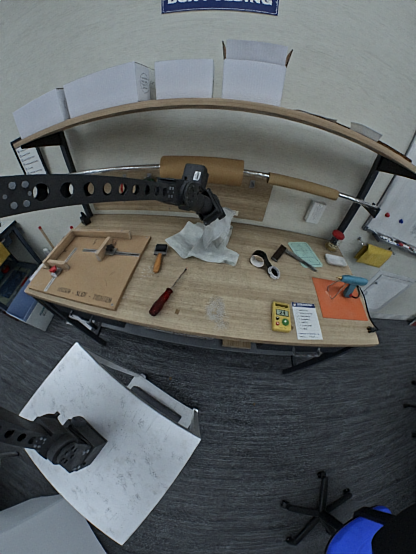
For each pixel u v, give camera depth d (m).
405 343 1.174
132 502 0.198
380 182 0.512
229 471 0.735
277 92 0.267
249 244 0.783
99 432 0.303
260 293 0.611
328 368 1.149
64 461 0.160
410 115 0.231
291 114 0.281
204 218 0.498
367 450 0.647
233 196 0.771
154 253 0.704
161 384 1.119
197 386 1.119
